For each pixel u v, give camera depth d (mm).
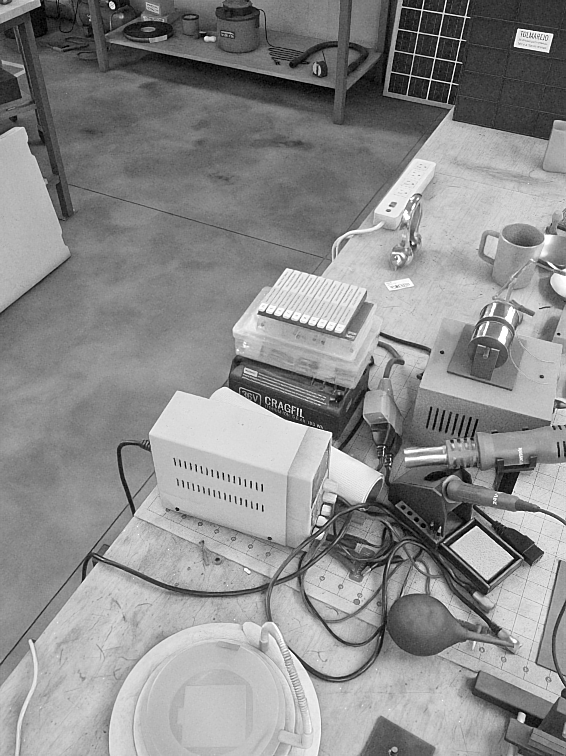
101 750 756
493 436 887
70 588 1837
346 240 2975
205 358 2458
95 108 3875
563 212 1503
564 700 678
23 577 1859
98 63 4325
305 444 852
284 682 776
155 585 894
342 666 821
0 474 2098
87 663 823
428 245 1430
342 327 967
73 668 819
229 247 2936
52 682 807
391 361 1082
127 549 930
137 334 2546
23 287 2690
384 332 1240
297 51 3984
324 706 789
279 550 927
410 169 1588
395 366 1175
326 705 790
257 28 3938
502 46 1672
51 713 783
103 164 3431
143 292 2720
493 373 985
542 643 836
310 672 813
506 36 1655
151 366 2428
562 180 1617
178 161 3455
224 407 895
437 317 1270
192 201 3192
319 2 4045
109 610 870
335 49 4015
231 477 863
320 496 892
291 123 3752
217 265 2846
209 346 2502
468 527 936
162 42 4083
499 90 1735
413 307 1290
